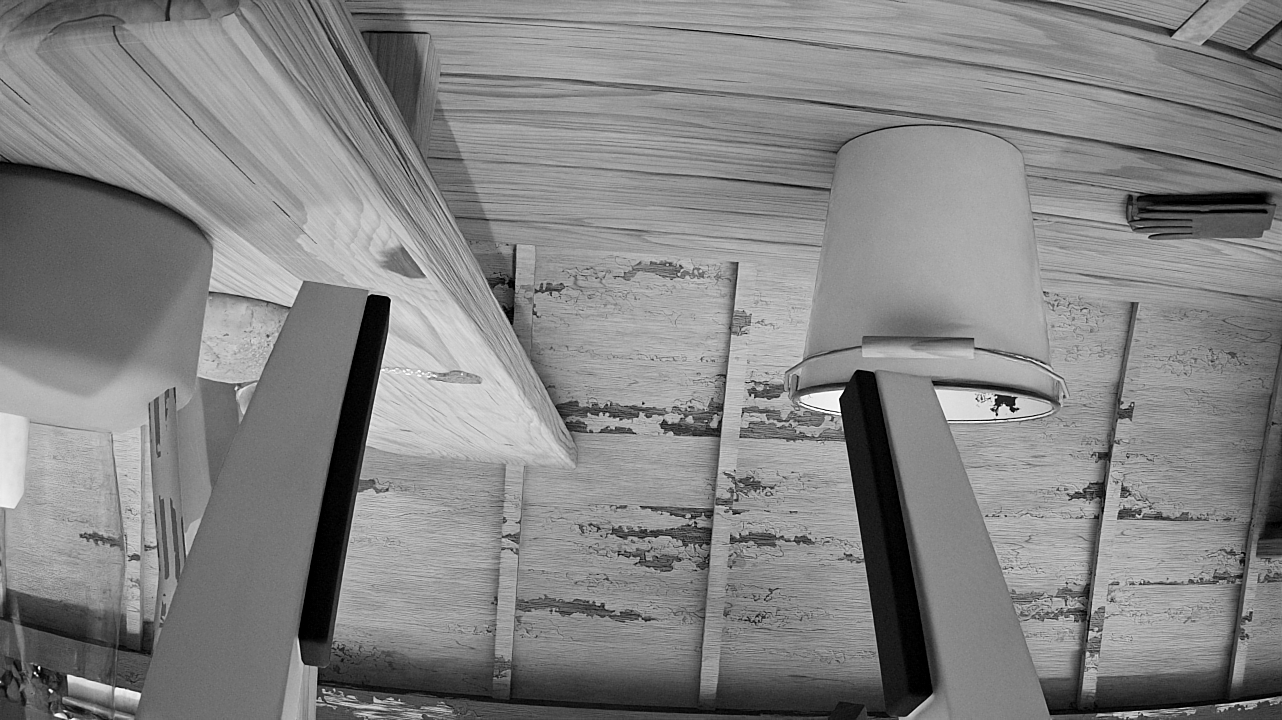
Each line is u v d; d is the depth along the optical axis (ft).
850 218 2.941
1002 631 0.248
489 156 3.440
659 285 4.800
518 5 2.354
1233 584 5.054
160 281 0.829
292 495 0.225
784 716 4.802
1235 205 3.038
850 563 5.023
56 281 0.731
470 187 3.778
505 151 3.383
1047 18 2.167
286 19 0.563
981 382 2.653
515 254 4.741
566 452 3.982
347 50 0.697
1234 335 4.860
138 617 4.811
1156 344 4.883
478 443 3.612
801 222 3.937
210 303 1.215
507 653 4.886
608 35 2.498
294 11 0.575
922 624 0.250
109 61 0.535
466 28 2.492
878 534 0.270
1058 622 5.030
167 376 0.851
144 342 0.813
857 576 5.018
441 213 1.119
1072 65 2.380
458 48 2.610
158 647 0.189
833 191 3.094
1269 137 2.571
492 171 3.584
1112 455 4.937
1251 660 5.002
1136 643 5.007
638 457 4.985
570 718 4.762
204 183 0.779
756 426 4.962
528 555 4.975
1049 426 4.983
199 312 0.918
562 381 4.914
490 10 2.384
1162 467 5.027
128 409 0.844
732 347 4.821
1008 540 5.047
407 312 1.278
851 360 2.787
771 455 5.006
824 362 2.878
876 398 0.298
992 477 5.024
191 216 0.879
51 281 0.728
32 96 0.578
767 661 5.011
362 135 0.767
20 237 0.709
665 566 4.996
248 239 0.955
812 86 2.707
